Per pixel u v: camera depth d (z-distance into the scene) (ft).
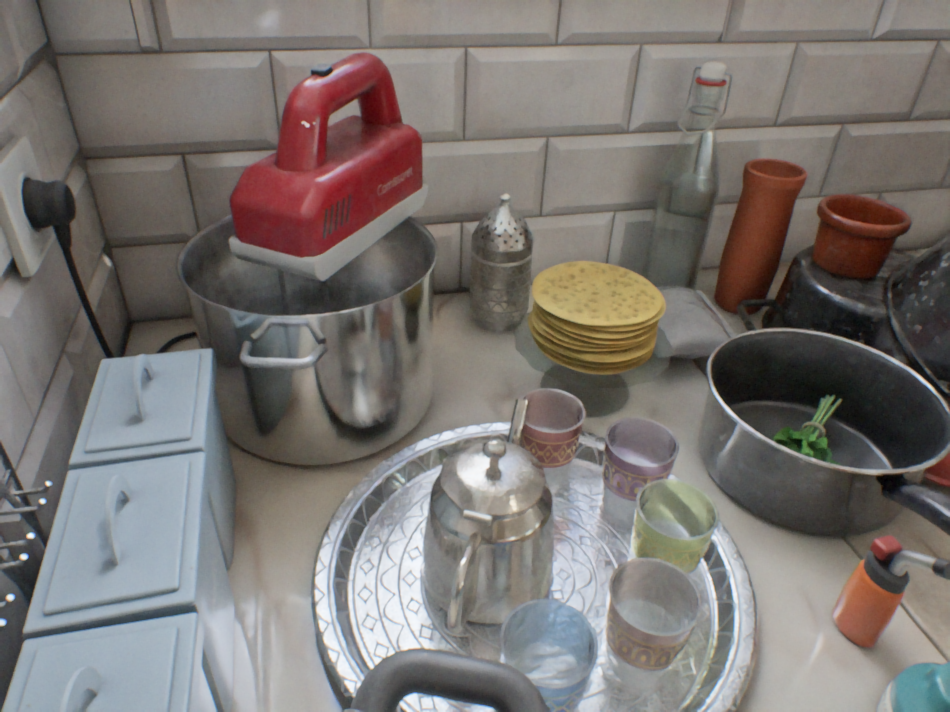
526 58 2.500
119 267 2.574
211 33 2.217
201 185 2.479
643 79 2.655
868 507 1.841
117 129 2.309
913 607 1.758
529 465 1.605
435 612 1.697
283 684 1.542
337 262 1.948
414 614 1.690
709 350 2.522
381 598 1.724
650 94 2.685
